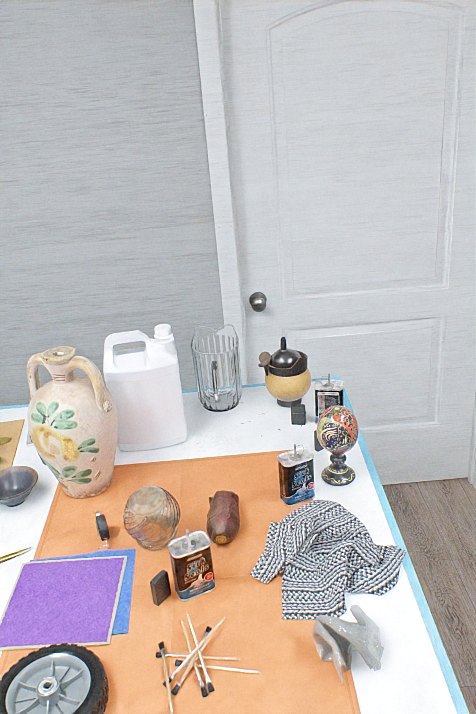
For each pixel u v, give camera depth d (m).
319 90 2.174
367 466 1.542
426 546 2.550
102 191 2.211
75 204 2.226
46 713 1.012
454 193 2.339
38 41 2.007
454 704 0.996
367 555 1.241
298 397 1.776
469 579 2.386
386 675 1.049
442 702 1.001
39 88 2.065
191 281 2.361
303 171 2.287
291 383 1.745
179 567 1.182
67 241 2.280
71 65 2.040
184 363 2.503
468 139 2.260
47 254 2.297
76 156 2.158
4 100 2.076
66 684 1.050
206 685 1.058
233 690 1.046
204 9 1.974
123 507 1.477
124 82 2.067
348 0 2.067
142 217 2.254
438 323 2.568
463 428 2.774
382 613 1.159
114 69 2.050
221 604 1.205
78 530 1.419
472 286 2.496
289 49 2.117
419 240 2.411
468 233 2.405
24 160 2.157
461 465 2.857
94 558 1.331
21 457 1.693
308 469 1.412
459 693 1.012
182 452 1.655
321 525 1.310
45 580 1.288
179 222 2.267
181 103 2.100
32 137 2.127
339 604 1.162
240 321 2.420
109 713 1.027
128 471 1.598
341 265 2.441
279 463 1.410
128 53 2.032
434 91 2.190
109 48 2.023
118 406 1.613
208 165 2.188
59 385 1.424
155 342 1.605
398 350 2.604
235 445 1.664
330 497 1.453
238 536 1.362
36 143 2.136
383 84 2.174
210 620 1.174
